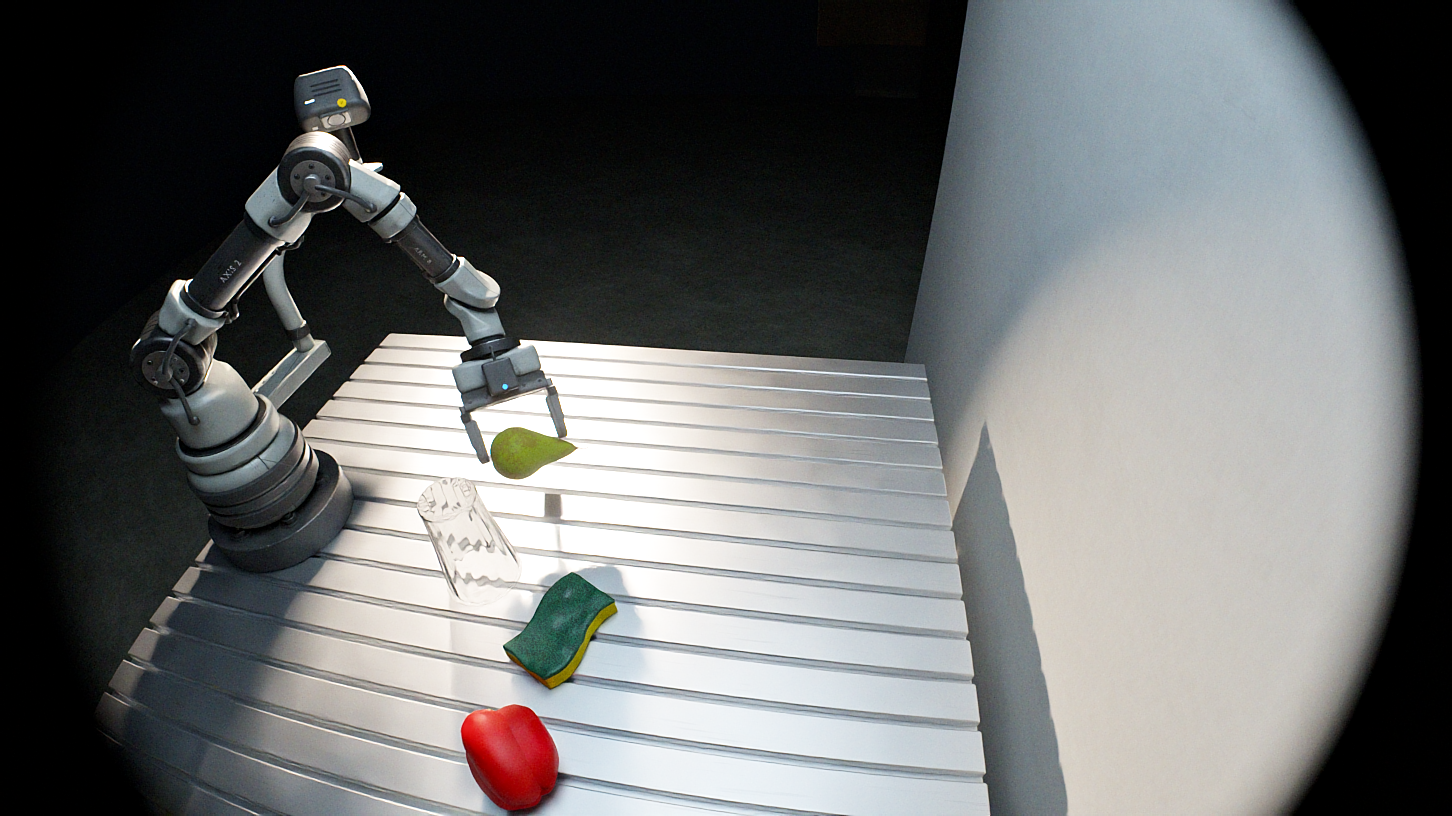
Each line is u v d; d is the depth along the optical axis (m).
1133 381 0.528
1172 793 0.394
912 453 0.824
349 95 0.716
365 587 0.687
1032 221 0.815
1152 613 0.463
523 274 2.840
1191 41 0.432
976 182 1.122
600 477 0.810
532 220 3.310
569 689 0.593
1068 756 0.572
